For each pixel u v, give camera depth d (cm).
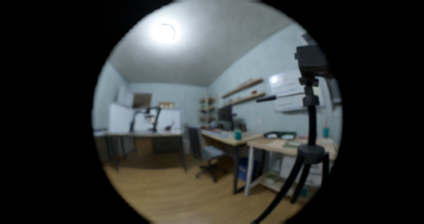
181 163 157.2
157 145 196.9
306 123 62.8
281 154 89.1
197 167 146.1
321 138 37.4
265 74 111.2
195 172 127.3
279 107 95.5
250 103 144.8
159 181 84.8
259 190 72.8
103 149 67.6
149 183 73.0
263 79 116.0
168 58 140.3
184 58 152.2
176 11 42.0
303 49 7.8
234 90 169.8
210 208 53.3
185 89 295.4
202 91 329.0
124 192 34.9
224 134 121.0
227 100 205.8
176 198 61.5
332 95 33.8
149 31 58.1
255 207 48.0
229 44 119.6
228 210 49.9
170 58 142.0
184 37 94.6
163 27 60.1
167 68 176.6
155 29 59.7
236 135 83.0
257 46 112.6
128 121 135.0
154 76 197.9
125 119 120.7
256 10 42.0
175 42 101.2
